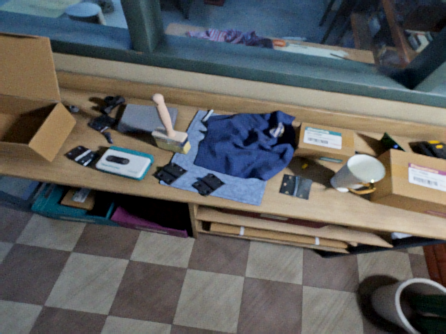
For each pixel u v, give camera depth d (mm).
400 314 1082
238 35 1038
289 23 2820
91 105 783
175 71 702
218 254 1401
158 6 618
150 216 1454
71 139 708
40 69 615
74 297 1237
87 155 675
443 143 754
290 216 642
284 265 1397
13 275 1268
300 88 698
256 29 2699
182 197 638
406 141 803
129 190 637
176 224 1440
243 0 3029
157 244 1405
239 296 1296
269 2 3052
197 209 905
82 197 1402
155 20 620
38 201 1266
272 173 672
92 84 778
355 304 1318
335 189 683
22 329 1153
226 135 720
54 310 1202
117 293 1260
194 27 1162
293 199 659
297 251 1444
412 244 830
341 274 1394
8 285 1243
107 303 1234
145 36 601
